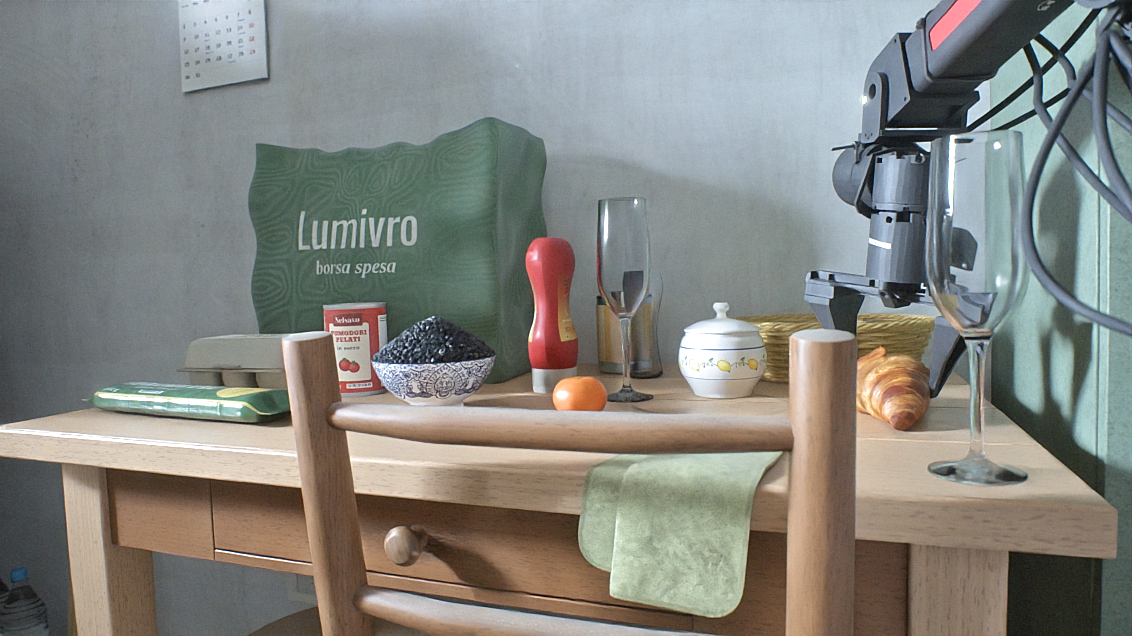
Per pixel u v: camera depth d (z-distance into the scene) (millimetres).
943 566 462
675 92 1060
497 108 1160
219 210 1381
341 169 998
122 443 656
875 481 457
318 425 502
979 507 413
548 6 1122
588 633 450
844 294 668
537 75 1131
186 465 629
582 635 449
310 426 501
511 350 961
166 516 715
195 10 1357
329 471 508
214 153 1376
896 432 589
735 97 1032
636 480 479
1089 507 394
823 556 396
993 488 432
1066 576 631
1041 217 702
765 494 456
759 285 1035
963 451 521
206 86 1358
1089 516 393
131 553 769
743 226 1039
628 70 1081
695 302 1068
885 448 538
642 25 1072
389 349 722
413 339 728
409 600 502
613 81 1090
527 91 1139
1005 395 859
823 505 392
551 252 815
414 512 609
